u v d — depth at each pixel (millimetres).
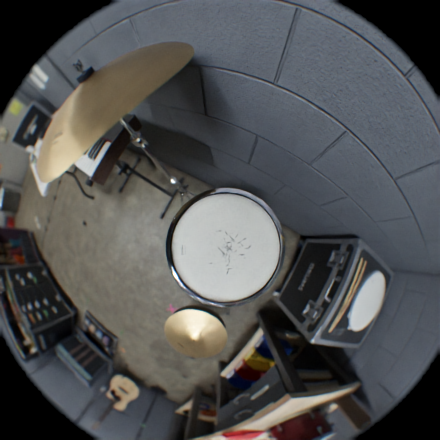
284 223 1164
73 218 1190
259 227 452
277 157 468
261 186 766
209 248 445
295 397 243
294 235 1202
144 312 1122
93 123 97
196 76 256
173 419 606
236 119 383
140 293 1139
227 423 297
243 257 444
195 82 279
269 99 258
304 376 432
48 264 1063
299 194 617
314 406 218
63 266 1129
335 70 102
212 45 148
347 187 370
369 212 378
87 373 489
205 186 1230
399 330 246
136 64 100
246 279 438
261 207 462
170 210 1209
